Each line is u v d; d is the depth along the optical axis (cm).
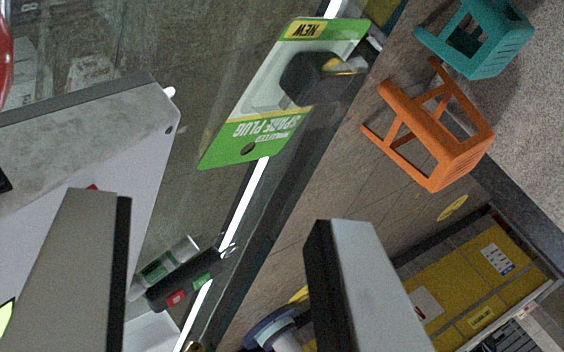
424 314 592.4
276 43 34.0
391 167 409.9
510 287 639.7
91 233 8.7
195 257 48.7
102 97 27.4
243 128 38.6
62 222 8.7
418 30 284.4
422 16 279.9
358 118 320.5
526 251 699.6
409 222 551.4
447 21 298.8
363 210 443.3
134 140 26.7
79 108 26.7
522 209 360.6
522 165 317.6
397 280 9.5
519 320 703.8
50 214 25.7
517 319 705.3
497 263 652.7
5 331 7.4
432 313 595.5
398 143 330.6
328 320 9.1
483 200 678.5
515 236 750.4
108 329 7.9
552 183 309.1
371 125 337.5
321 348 9.2
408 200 495.3
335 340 8.7
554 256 355.4
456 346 582.9
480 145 300.3
